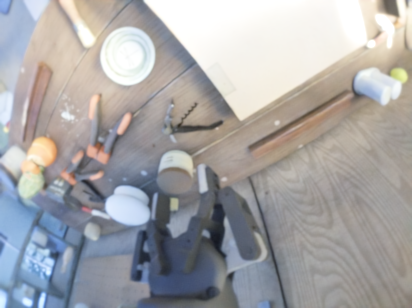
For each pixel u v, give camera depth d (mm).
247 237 85
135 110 294
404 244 99
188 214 474
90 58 219
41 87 218
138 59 230
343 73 261
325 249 203
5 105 878
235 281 257
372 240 152
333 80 273
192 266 91
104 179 408
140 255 130
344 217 216
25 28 547
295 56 191
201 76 266
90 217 562
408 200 132
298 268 210
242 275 260
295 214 288
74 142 324
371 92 228
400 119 212
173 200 460
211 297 71
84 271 527
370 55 225
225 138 350
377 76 226
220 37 176
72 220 598
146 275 115
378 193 190
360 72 246
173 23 161
